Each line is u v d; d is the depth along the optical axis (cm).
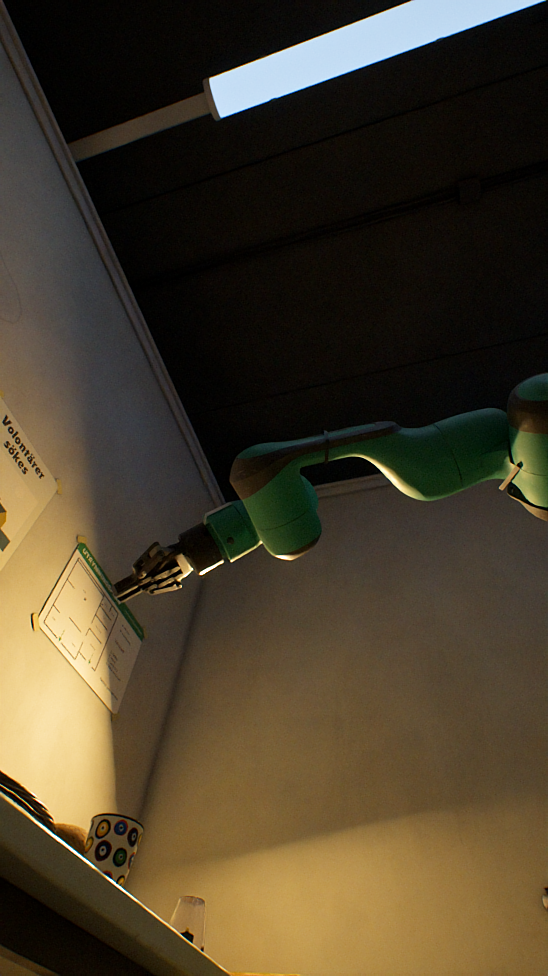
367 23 163.0
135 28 223.6
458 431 75.5
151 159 252.1
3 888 35.8
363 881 124.9
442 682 159.7
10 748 112.8
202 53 227.0
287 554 79.4
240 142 245.4
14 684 117.2
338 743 153.7
